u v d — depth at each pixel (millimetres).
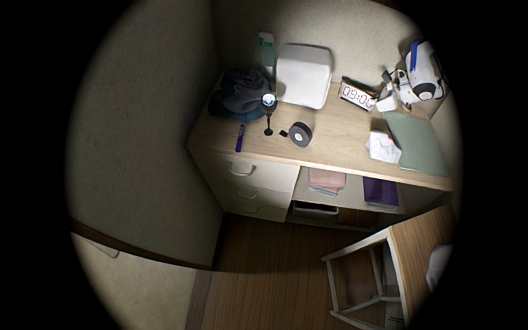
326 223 1212
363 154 606
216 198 1103
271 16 633
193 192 781
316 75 578
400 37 543
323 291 1063
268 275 1134
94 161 277
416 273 376
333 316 973
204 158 704
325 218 1182
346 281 1083
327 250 1200
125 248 372
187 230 751
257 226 1304
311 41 692
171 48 462
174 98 541
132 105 366
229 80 686
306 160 597
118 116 328
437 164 574
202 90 727
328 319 967
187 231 752
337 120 689
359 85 807
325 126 672
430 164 574
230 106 627
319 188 900
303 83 622
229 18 661
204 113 722
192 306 1019
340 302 1016
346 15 557
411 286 360
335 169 594
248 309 1024
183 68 554
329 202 909
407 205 851
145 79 391
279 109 720
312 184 867
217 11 636
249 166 689
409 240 427
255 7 609
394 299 756
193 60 604
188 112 648
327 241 1232
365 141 635
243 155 632
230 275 1135
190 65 593
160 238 549
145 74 386
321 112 711
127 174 383
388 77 545
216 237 1178
